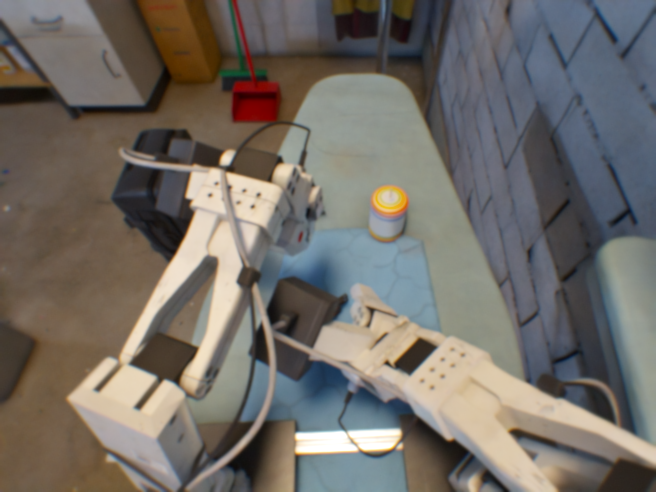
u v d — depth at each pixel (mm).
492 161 1067
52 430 1256
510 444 188
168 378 191
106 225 1706
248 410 424
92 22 1622
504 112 987
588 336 604
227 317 209
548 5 762
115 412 172
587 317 608
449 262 514
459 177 1414
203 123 2049
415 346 268
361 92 714
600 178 587
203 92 2194
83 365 1370
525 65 864
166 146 1234
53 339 1427
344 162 620
